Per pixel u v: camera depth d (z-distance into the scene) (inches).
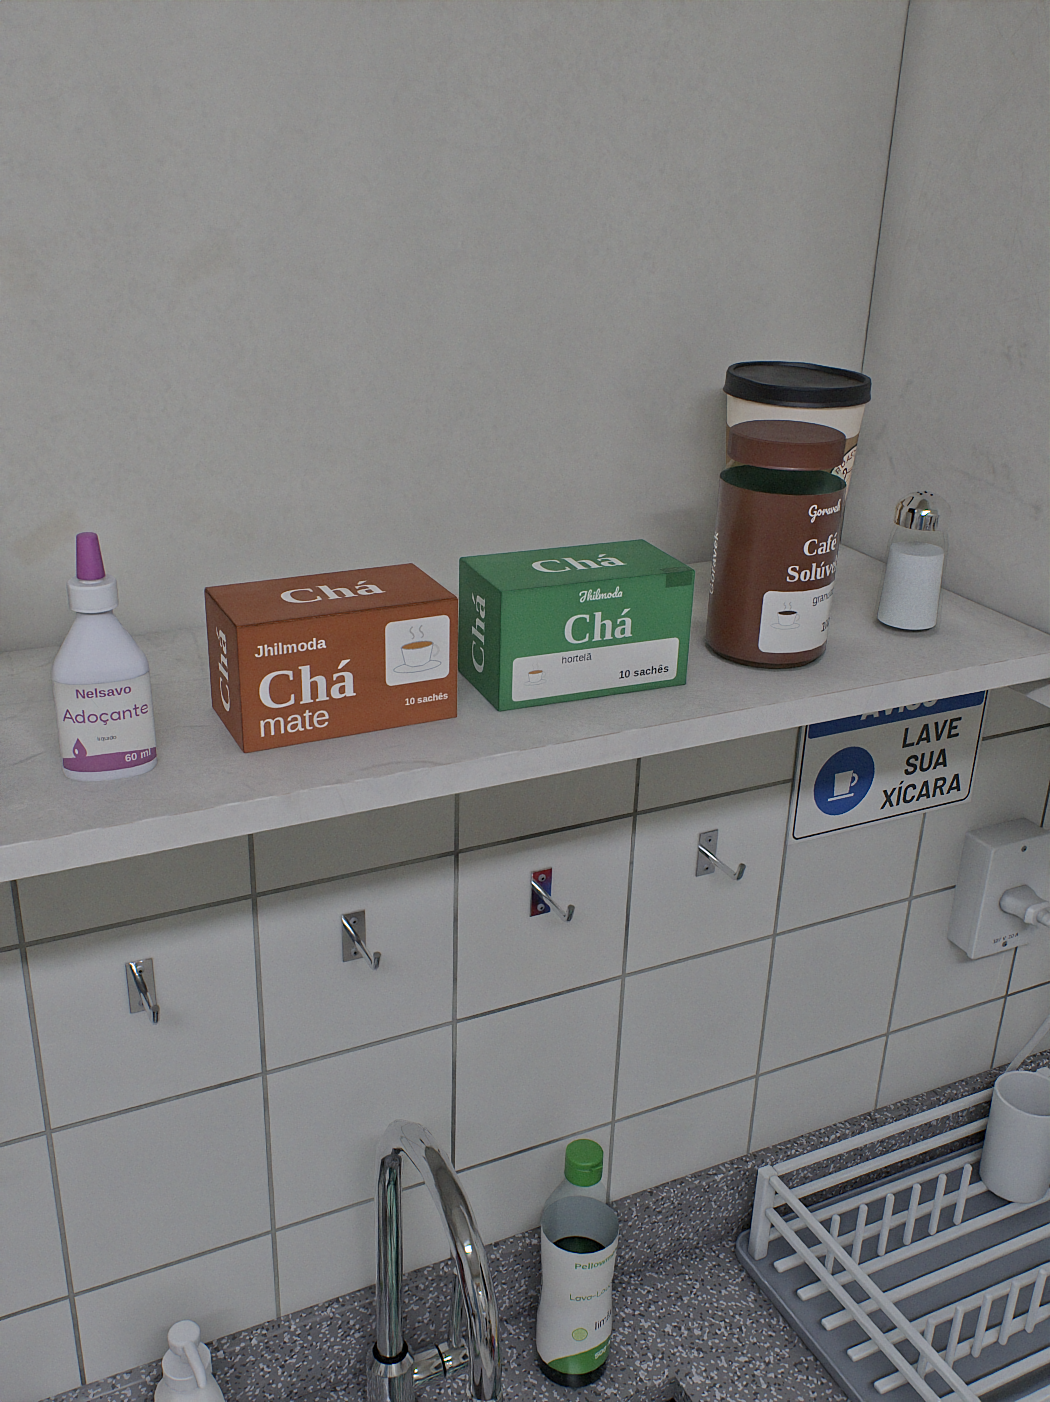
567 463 35.86
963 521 36.20
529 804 39.26
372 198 31.02
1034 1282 48.44
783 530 29.81
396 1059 40.64
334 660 26.55
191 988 36.53
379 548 34.38
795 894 45.67
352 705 27.10
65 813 24.05
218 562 32.64
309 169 30.17
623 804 40.83
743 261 35.93
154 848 24.21
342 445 32.92
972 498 35.78
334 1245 42.36
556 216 33.15
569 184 32.99
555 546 36.66
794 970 47.10
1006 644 33.25
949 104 34.42
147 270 29.47
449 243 32.22
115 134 28.20
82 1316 39.05
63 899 33.90
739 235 35.58
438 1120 42.33
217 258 30.02
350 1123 40.78
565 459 35.79
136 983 35.63
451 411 33.85
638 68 32.66
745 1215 50.17
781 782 43.41
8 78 26.98
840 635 33.50
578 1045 43.81
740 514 30.13
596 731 27.88
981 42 33.20
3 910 33.30
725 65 33.62
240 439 31.76
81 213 28.47
